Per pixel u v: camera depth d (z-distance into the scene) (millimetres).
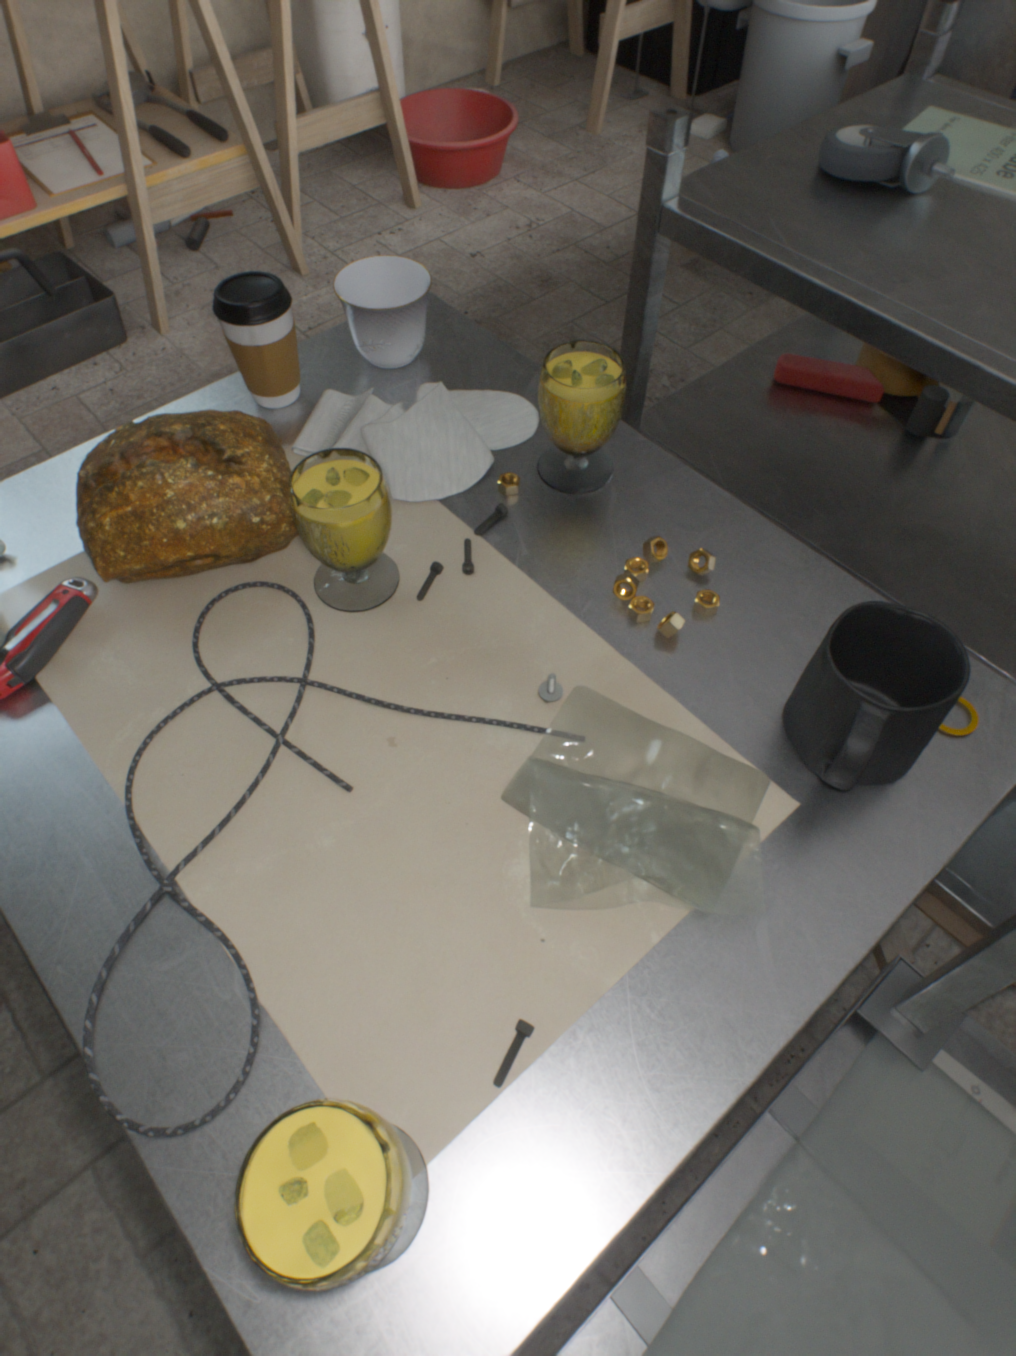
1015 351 729
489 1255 416
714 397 1169
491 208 2250
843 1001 1083
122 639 629
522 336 1916
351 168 2373
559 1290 408
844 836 543
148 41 2103
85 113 1886
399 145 2108
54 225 2179
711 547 688
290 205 2012
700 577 669
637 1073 463
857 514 1039
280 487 651
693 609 650
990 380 718
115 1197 953
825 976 493
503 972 492
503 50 2779
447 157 2220
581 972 492
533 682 610
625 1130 447
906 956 1089
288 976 489
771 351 1233
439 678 612
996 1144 949
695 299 2009
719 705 600
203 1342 880
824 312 801
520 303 1993
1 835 542
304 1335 398
